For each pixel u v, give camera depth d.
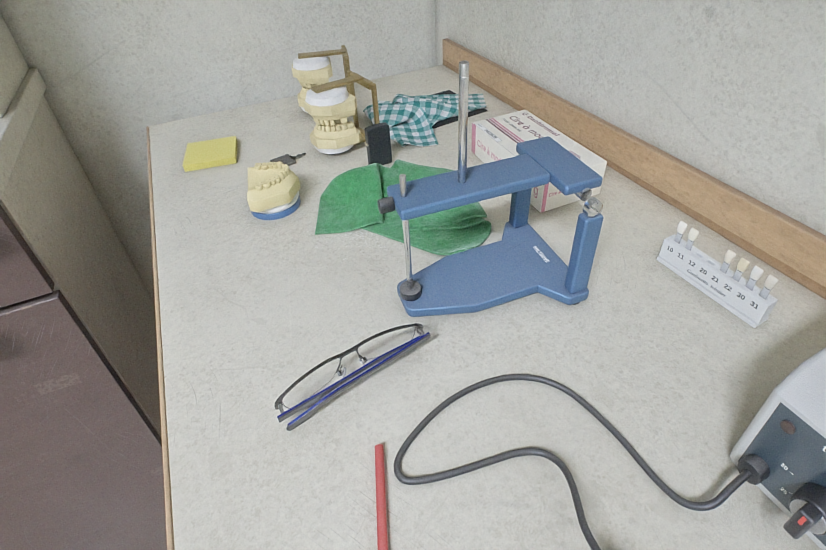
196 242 0.556
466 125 0.371
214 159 0.693
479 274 0.477
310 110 0.661
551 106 0.736
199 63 0.855
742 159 0.503
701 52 0.509
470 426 0.365
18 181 0.582
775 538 0.299
